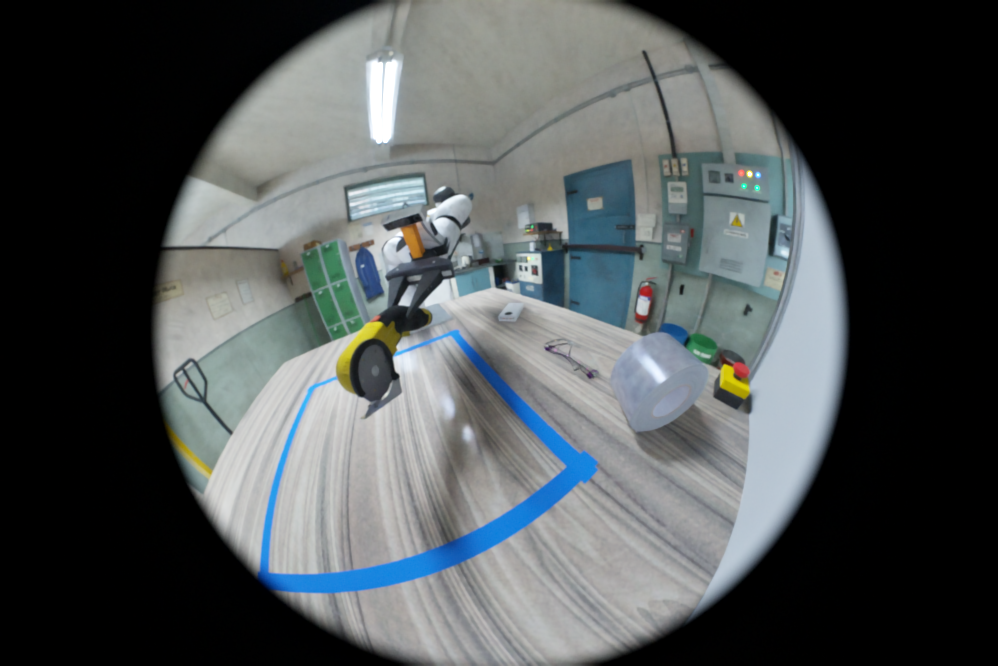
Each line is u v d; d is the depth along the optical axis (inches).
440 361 19.24
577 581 2.52
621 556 2.92
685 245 36.76
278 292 53.73
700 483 3.97
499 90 40.71
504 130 77.22
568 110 44.60
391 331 8.63
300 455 7.40
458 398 14.04
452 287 106.63
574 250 85.31
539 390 13.80
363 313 89.52
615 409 10.63
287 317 60.03
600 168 52.97
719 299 34.10
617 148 41.97
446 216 20.21
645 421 7.75
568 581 2.62
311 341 81.20
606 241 68.07
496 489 7.38
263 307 41.06
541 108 53.50
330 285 69.66
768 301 17.47
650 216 45.71
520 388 14.32
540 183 83.24
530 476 7.85
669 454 6.40
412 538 4.67
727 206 19.33
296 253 61.23
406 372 17.92
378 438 10.40
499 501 6.75
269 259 45.53
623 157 42.48
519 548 4.44
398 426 11.54
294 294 67.48
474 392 14.52
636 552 2.79
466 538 4.98
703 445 5.65
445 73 26.29
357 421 11.71
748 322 25.37
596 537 4.16
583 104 38.06
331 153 47.49
